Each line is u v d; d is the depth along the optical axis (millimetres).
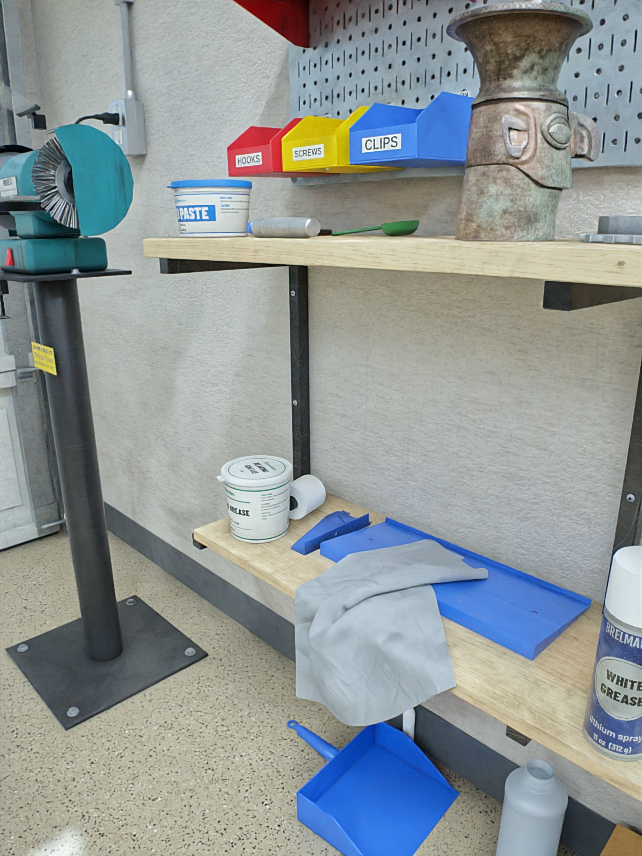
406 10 831
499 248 512
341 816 1027
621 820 887
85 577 1330
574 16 524
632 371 746
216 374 1387
